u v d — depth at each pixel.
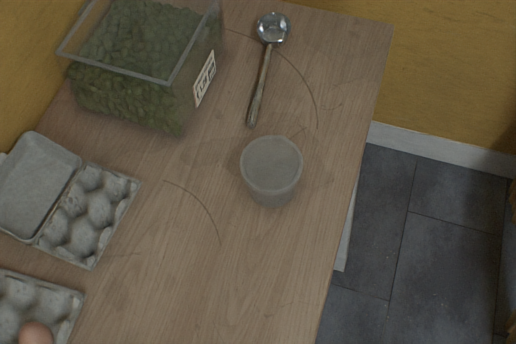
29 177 0.992
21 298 0.886
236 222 0.955
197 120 1.074
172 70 1.018
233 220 0.958
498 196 1.969
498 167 1.987
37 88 1.077
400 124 2.003
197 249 0.932
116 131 1.067
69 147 1.051
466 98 1.829
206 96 1.104
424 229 1.913
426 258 1.857
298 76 1.123
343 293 1.804
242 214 0.963
